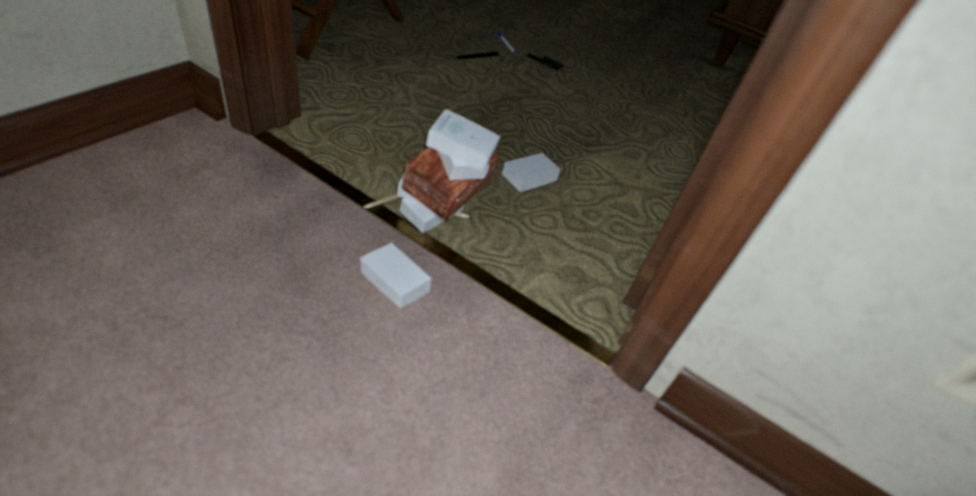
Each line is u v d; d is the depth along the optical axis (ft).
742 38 5.559
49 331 2.411
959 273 1.654
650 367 2.568
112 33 3.132
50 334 2.402
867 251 1.774
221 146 3.483
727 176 1.892
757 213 1.871
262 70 3.387
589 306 3.058
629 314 3.067
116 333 2.458
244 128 3.584
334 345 2.606
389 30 5.030
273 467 2.170
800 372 2.163
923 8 1.384
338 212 3.243
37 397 2.204
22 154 3.047
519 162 3.722
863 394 2.055
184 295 2.659
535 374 2.683
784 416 2.324
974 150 1.476
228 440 2.213
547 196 3.693
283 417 2.318
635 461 2.451
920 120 1.510
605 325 2.980
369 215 3.270
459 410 2.479
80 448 2.099
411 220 3.245
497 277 3.094
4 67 2.806
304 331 2.632
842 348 2.005
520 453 2.385
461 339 2.754
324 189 3.364
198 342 2.496
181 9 3.326
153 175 3.198
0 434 2.085
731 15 5.245
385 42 4.852
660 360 2.511
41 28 2.846
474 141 2.836
